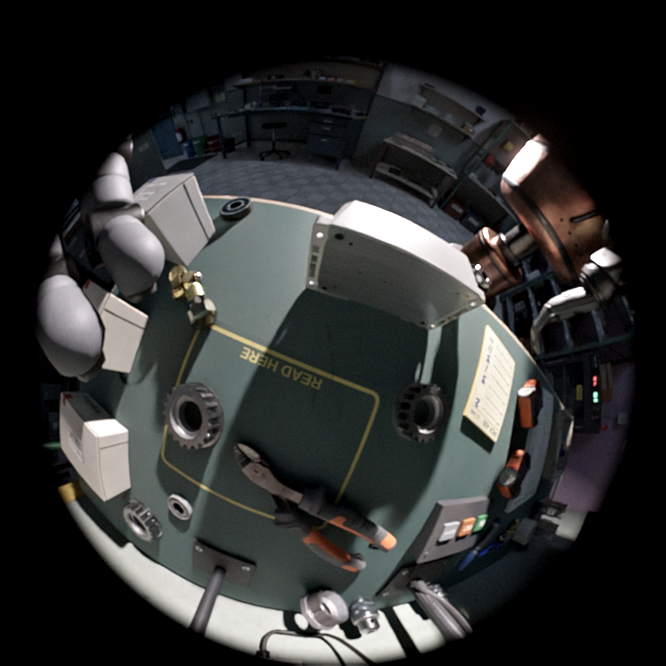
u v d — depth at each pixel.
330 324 0.168
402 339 0.180
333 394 0.158
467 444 0.178
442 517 0.138
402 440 0.163
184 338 0.139
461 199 1.532
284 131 1.141
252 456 0.131
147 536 0.063
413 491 0.156
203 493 0.117
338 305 0.173
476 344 0.204
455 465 0.171
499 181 0.891
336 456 0.150
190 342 0.140
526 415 0.191
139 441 0.107
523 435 0.211
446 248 0.107
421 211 1.528
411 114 0.607
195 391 0.117
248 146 1.338
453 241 1.531
